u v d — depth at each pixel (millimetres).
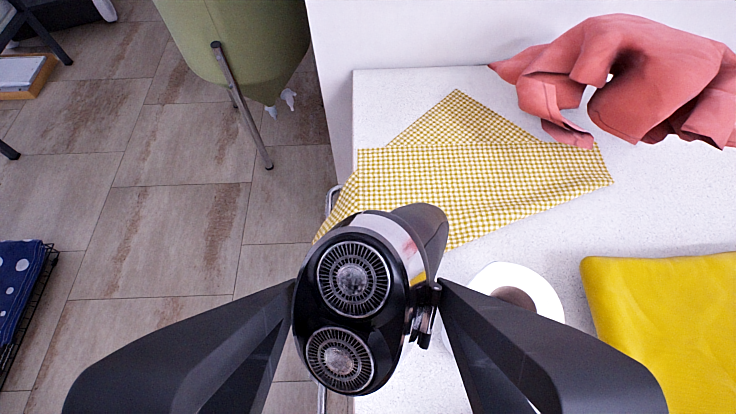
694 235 544
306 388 1175
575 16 659
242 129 1730
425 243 156
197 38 1103
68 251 1435
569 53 547
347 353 118
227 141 1695
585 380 67
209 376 77
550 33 686
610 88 516
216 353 79
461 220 557
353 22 656
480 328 100
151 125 1754
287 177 1587
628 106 484
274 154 1652
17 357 1241
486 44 703
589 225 556
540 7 642
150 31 2119
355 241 113
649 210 567
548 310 388
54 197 1560
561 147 629
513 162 614
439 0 626
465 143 635
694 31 692
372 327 116
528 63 594
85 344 1257
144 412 64
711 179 592
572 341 81
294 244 1428
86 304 1327
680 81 448
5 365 1200
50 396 1179
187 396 69
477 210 562
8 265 1275
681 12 658
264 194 1546
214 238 1448
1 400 1176
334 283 118
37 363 1230
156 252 1423
